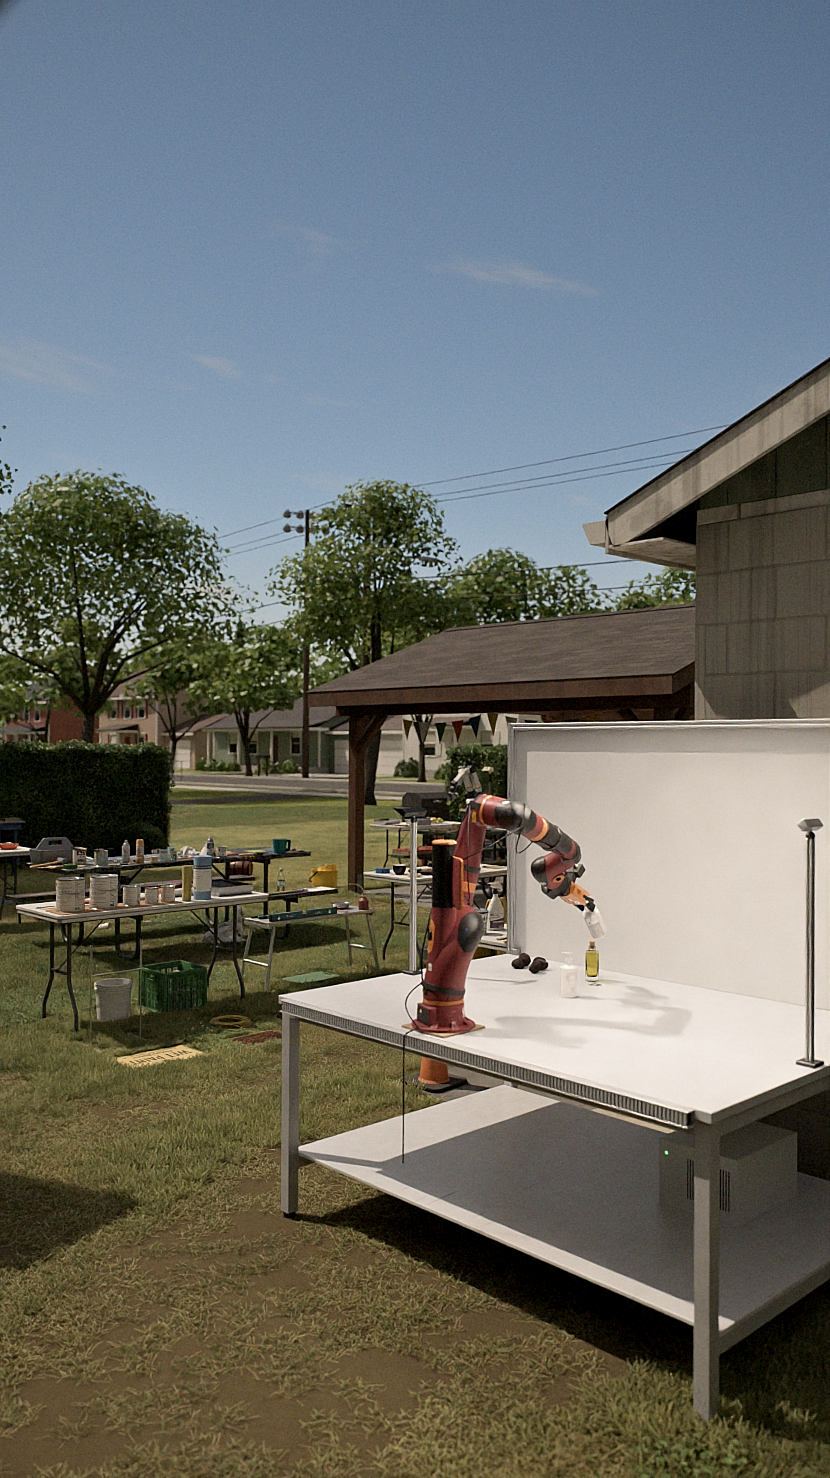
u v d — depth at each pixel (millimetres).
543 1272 3713
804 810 4061
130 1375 3098
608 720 15380
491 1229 3504
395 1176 3933
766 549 4291
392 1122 4500
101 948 9388
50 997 7561
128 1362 3141
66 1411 2928
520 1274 3708
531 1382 3076
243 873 14394
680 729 4442
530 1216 3603
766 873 4166
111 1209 4180
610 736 4686
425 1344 3269
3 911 11675
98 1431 2844
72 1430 2838
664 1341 3276
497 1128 4436
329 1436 2829
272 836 21233
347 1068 5979
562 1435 2839
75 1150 4819
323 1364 3159
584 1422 2876
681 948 4426
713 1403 2871
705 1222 2872
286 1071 4146
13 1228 4035
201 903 7228
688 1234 3477
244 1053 6218
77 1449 2771
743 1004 4072
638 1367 3123
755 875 4198
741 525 4370
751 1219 3580
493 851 14106
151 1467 2703
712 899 4329
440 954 3654
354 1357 3196
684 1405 2954
